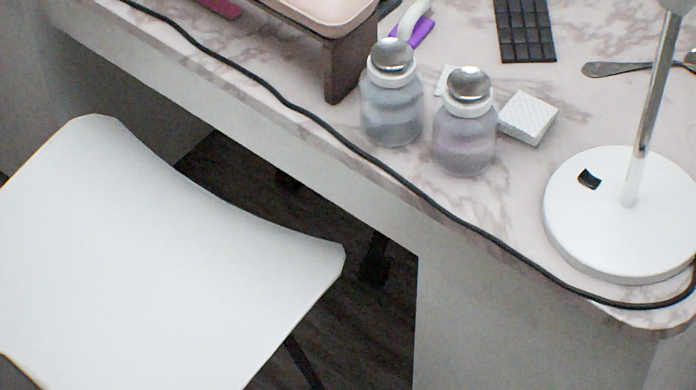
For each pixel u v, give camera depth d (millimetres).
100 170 1708
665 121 1352
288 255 1614
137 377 1521
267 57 1421
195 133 2251
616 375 1326
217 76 1409
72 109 1924
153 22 1460
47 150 1713
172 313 1578
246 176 2292
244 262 1615
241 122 1565
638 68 1395
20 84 1907
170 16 1466
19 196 1674
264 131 1541
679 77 1391
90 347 1555
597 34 1435
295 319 1536
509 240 1258
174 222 1665
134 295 1600
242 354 1519
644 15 1453
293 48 1429
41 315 1583
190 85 1590
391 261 2171
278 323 1539
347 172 1473
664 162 1294
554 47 1414
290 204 2251
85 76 1908
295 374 2037
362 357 2055
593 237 1234
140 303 1592
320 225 2221
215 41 1438
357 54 1352
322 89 1389
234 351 1525
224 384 1493
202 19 1461
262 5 1331
